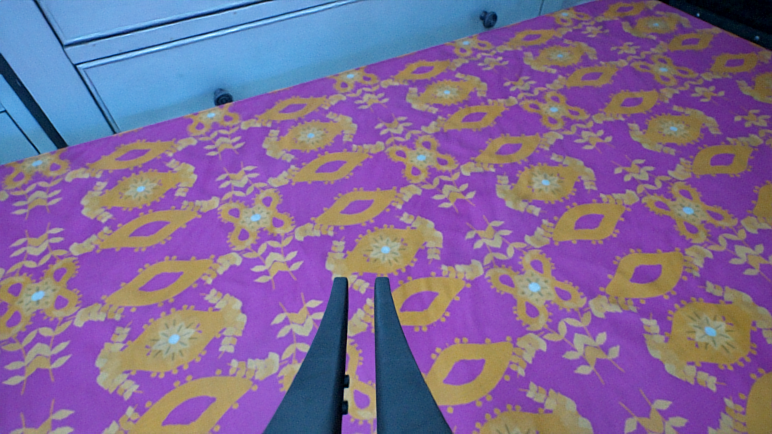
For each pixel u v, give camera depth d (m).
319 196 0.540
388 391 0.075
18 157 0.710
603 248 0.483
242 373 0.397
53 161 0.587
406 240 0.494
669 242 0.488
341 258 0.478
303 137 0.615
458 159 0.582
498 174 0.562
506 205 0.527
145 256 0.483
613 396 0.380
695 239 0.490
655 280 0.456
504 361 0.401
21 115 0.671
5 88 0.639
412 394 0.074
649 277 0.458
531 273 0.463
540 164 0.573
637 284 0.453
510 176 0.559
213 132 0.625
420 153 0.590
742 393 0.381
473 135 0.614
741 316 0.428
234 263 0.476
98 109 0.659
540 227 0.504
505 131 0.619
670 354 0.404
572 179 0.554
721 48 0.757
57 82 0.610
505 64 0.735
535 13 0.986
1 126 0.670
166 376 0.396
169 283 0.460
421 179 0.558
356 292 0.450
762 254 0.476
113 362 0.405
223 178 0.563
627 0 0.884
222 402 0.380
